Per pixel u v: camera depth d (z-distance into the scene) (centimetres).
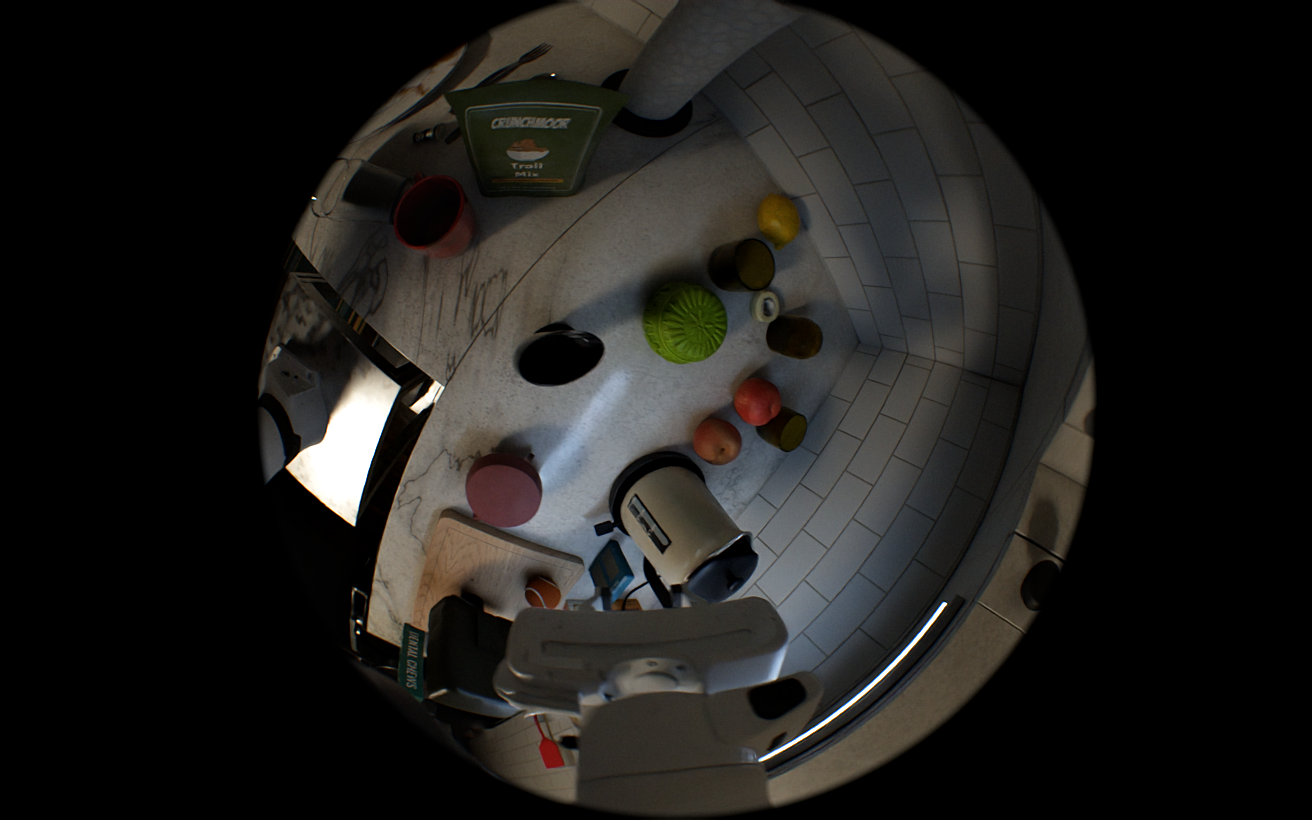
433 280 25.9
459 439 33.3
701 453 46.2
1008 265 19.2
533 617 15.9
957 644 8.1
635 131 29.6
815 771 6.7
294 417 17.2
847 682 26.7
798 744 11.3
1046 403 10.9
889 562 36.2
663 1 12.1
